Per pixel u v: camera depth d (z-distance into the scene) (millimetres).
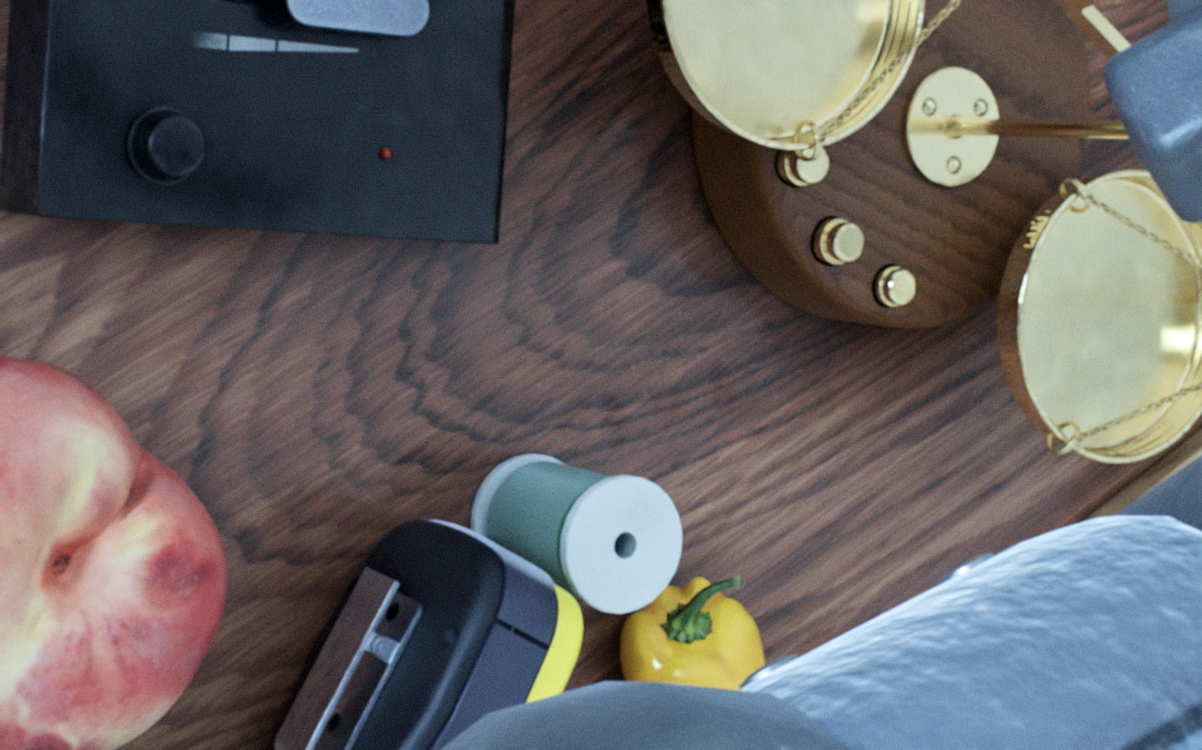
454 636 616
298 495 659
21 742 550
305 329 656
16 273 613
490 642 611
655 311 714
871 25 683
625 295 708
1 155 608
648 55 705
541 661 620
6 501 536
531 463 687
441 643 614
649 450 717
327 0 610
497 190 653
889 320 719
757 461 738
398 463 674
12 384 554
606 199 702
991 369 783
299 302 654
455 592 620
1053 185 745
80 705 550
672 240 715
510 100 682
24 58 596
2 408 547
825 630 757
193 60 604
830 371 749
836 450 753
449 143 643
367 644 623
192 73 604
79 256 621
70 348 622
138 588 552
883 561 767
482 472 688
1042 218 715
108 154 594
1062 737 75
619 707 73
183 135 593
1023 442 793
